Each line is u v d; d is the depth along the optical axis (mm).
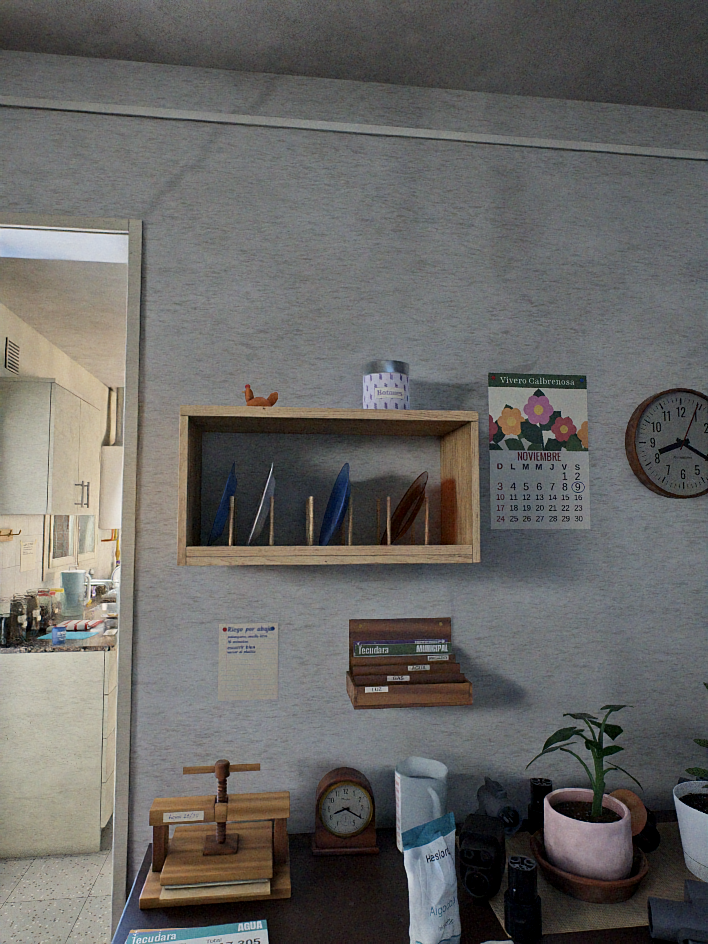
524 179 1462
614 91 1462
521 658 1382
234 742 1293
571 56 1351
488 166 1453
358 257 1398
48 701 2668
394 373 1228
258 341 1357
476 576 1382
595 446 1438
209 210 1363
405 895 1050
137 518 1299
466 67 1384
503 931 958
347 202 1404
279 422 1190
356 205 1406
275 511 1336
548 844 1091
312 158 1401
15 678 2658
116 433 4760
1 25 1266
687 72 1399
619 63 1372
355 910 1009
